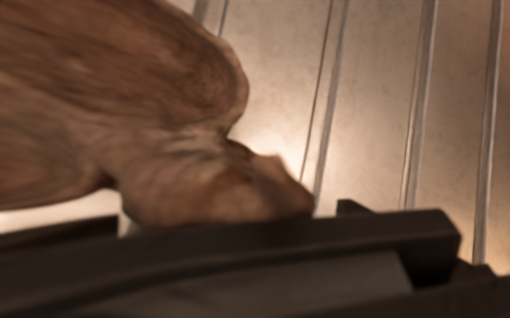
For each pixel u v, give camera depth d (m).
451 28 0.228
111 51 0.102
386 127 0.196
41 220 0.131
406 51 0.208
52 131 0.087
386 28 0.203
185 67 0.119
